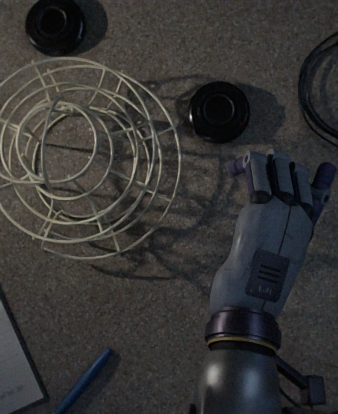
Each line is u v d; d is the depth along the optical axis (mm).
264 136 953
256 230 680
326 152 947
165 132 923
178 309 947
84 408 948
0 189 972
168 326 947
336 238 939
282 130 952
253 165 713
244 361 647
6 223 969
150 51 970
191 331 945
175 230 954
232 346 660
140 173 961
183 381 942
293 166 737
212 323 674
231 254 689
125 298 953
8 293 963
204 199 954
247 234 681
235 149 955
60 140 971
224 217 951
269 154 735
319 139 948
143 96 967
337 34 955
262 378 644
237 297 677
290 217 688
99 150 967
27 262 964
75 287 958
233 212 950
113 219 957
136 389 945
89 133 969
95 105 971
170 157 960
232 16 965
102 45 975
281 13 961
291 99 954
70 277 959
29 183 782
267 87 957
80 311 956
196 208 954
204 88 941
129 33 973
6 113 978
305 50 956
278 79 956
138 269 954
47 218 869
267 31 961
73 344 954
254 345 660
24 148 974
